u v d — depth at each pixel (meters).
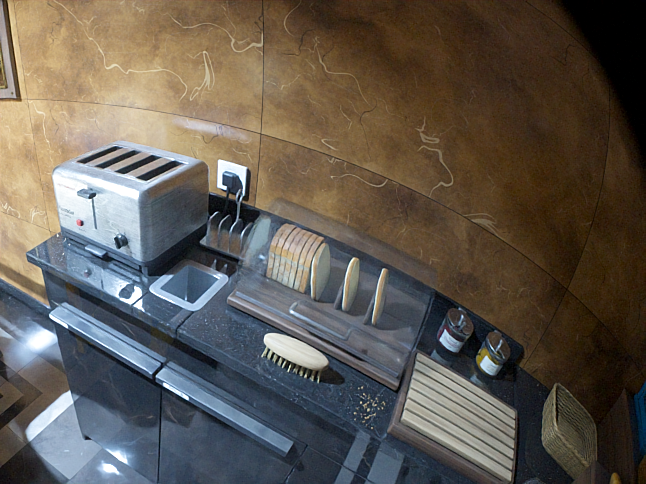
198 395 0.919
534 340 0.552
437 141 0.557
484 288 0.635
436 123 0.533
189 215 0.930
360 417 0.617
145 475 1.489
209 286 0.941
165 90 0.966
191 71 0.876
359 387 0.661
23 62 1.212
